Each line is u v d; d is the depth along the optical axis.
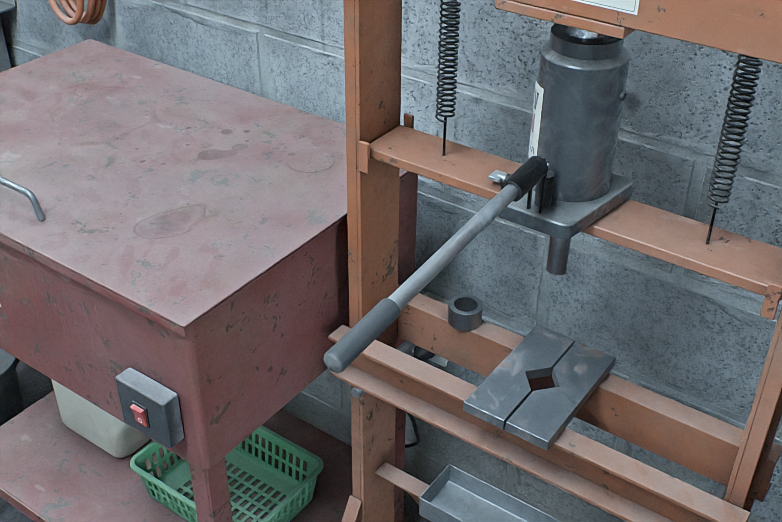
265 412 1.341
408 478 1.570
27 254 1.252
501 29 1.396
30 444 1.899
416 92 1.544
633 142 1.356
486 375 1.409
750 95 0.943
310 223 1.294
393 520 1.719
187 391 1.198
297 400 2.151
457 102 1.503
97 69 1.712
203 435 1.239
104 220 1.295
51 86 1.650
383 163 1.275
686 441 1.246
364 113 1.197
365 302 1.362
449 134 1.547
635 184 1.384
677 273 1.416
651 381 1.538
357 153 1.222
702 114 1.276
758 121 1.235
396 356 1.337
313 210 1.322
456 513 1.512
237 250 1.238
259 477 1.830
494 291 1.645
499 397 1.247
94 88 1.645
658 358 1.505
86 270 1.197
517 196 0.988
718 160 0.976
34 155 1.444
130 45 1.917
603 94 0.998
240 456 1.875
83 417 1.859
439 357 1.743
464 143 1.533
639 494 1.198
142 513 1.758
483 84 1.461
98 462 1.861
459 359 1.427
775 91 1.204
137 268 1.202
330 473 1.845
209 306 1.139
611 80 0.992
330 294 1.379
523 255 1.570
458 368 1.788
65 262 1.211
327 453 1.888
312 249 1.300
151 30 1.857
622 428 1.300
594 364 1.303
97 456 1.874
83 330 1.287
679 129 1.305
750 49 0.836
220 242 1.253
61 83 1.661
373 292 1.372
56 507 1.768
